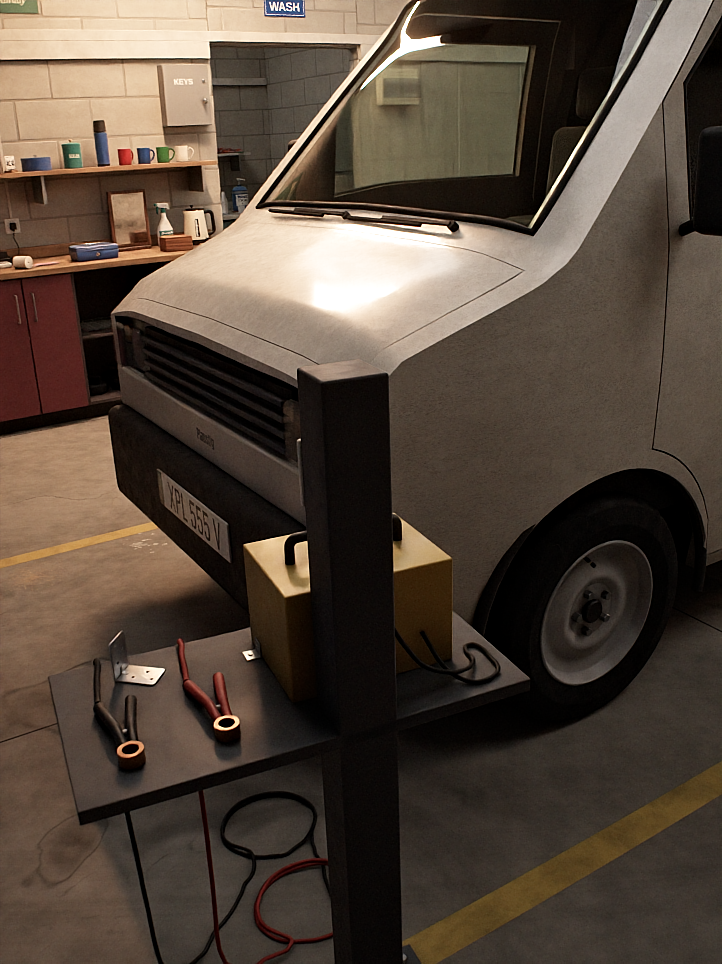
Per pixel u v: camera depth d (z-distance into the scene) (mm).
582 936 1756
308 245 2510
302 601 1133
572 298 1914
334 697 1104
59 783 2249
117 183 5532
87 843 2048
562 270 1883
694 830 2014
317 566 1074
